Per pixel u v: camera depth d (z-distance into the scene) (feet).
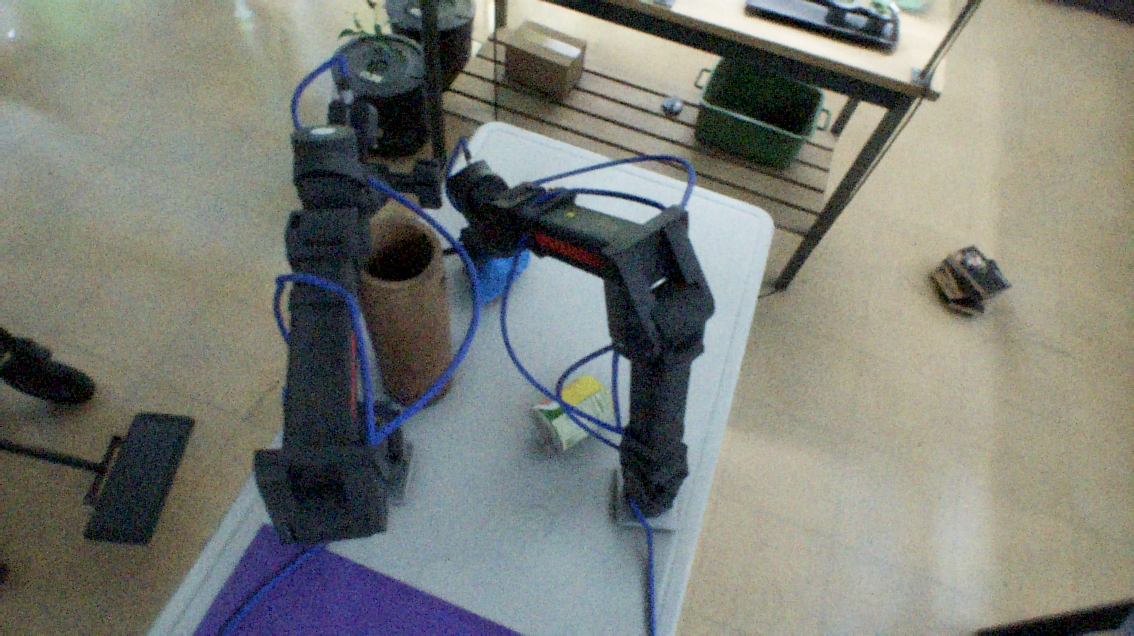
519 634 2.689
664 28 5.077
